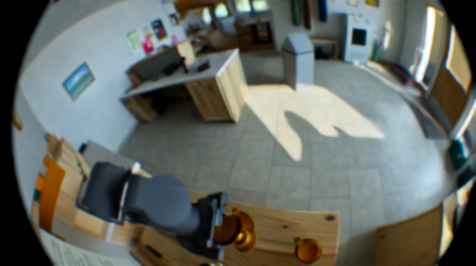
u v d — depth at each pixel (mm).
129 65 2166
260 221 445
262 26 5494
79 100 1220
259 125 1760
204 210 199
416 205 536
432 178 540
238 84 1869
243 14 5050
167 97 2791
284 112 1813
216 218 188
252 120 1844
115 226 372
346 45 2135
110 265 100
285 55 1815
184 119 2215
